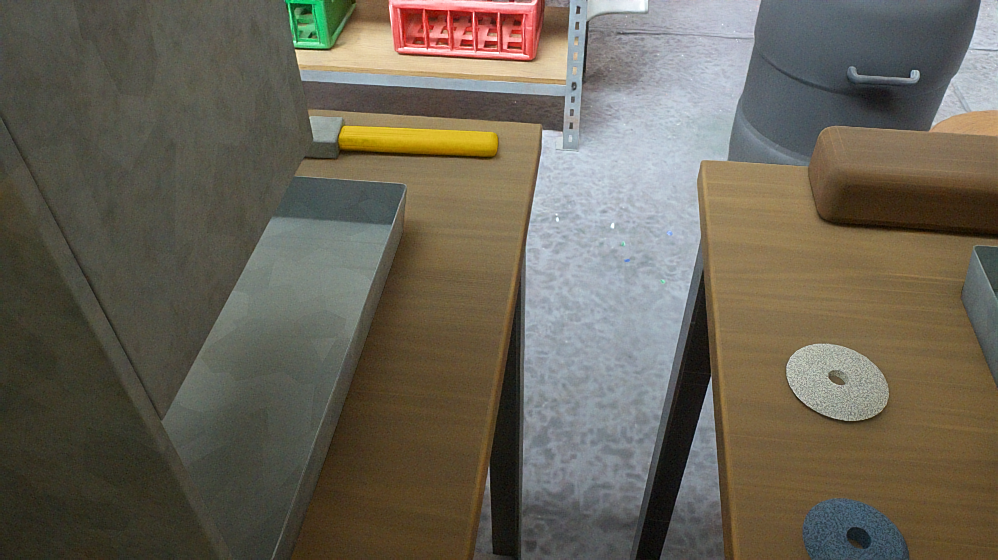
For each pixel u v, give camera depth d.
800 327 0.512
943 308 0.522
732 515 0.417
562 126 2.099
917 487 0.426
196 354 0.242
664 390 1.460
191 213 0.231
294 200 0.521
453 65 1.939
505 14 1.869
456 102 2.191
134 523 0.261
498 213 0.536
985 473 0.432
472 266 0.498
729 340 0.504
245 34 0.256
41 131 0.165
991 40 2.418
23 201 0.162
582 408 1.433
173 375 0.229
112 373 0.201
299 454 0.394
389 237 0.468
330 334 0.453
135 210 0.202
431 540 0.365
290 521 0.341
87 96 0.179
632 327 1.575
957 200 0.551
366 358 0.445
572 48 1.823
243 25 0.254
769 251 0.565
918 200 0.555
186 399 0.420
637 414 1.422
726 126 2.090
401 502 0.379
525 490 1.313
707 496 1.301
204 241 0.240
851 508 0.405
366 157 0.585
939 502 0.420
